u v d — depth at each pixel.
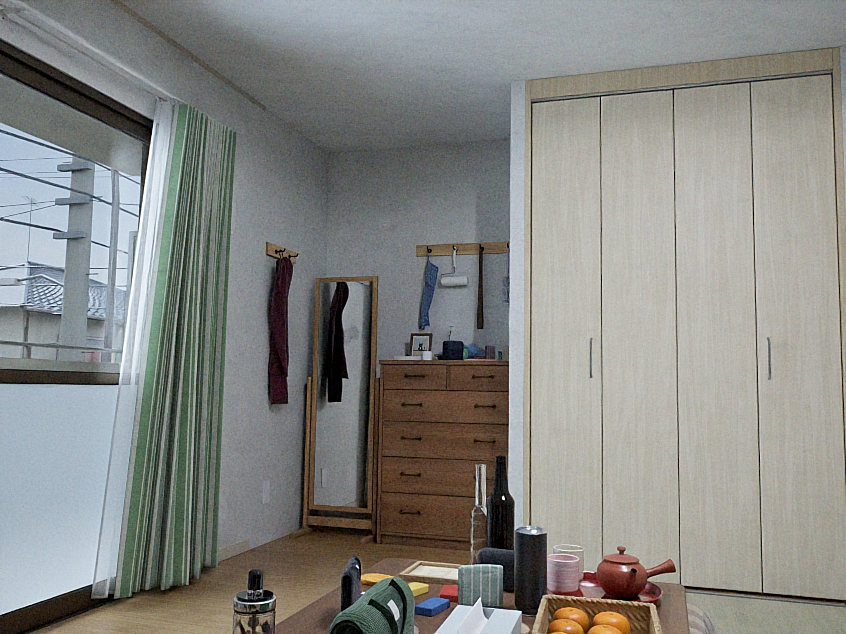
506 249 4.568
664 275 3.491
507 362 4.057
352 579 1.409
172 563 3.139
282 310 4.189
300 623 1.437
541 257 3.671
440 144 4.779
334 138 4.708
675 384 3.432
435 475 4.129
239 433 3.908
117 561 2.996
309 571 3.542
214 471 3.469
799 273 3.320
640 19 3.135
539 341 3.636
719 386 3.375
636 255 3.537
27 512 2.638
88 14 2.904
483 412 4.082
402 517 4.163
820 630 2.789
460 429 4.111
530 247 3.687
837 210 3.295
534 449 3.595
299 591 3.195
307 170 4.702
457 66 3.623
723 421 3.357
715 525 3.327
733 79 3.476
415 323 4.717
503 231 4.603
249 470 3.999
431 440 4.154
